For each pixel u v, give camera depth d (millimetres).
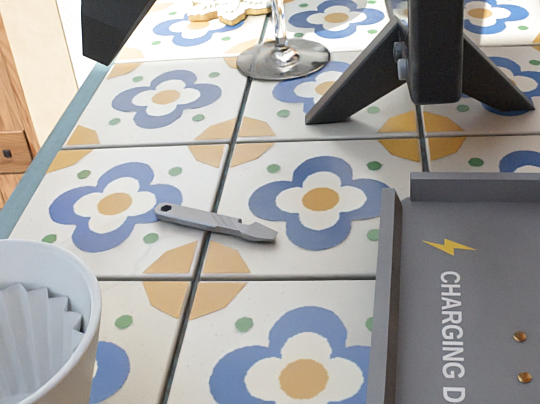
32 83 1523
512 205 406
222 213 453
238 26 683
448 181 412
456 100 436
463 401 304
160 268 416
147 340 372
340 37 641
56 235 450
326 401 329
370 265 401
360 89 508
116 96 593
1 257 321
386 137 506
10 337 326
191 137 529
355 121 524
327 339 360
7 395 334
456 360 322
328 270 401
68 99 1537
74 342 298
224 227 431
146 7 238
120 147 533
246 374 347
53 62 1489
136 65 637
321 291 388
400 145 492
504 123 503
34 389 335
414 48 419
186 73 614
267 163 492
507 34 618
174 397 340
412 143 493
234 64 618
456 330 337
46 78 1513
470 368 318
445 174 416
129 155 518
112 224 454
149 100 581
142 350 367
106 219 459
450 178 412
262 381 342
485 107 522
